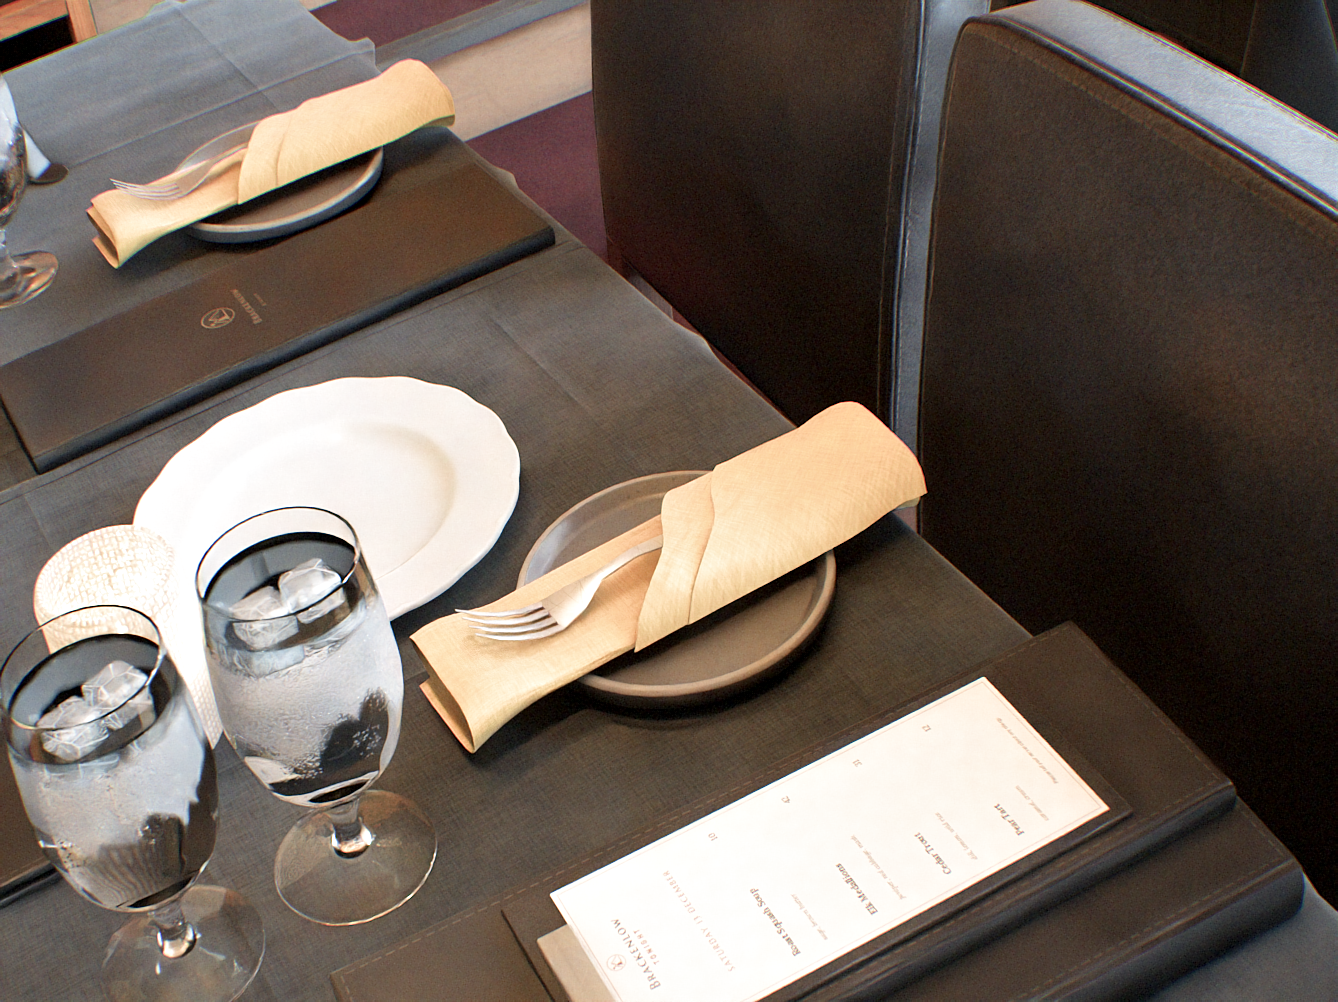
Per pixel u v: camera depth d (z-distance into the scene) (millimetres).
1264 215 861
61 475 1161
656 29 1413
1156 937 751
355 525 1068
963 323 1106
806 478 977
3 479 1168
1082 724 824
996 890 764
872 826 794
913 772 813
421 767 927
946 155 1085
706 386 1127
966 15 1134
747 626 949
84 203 1432
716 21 1326
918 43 1129
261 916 870
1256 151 874
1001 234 1046
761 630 945
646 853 802
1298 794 924
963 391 1123
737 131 1338
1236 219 876
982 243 1066
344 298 1238
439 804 907
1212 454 921
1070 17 1010
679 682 926
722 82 1340
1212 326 902
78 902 893
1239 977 764
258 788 932
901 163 1173
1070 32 994
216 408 1189
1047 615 1098
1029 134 1005
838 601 971
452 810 902
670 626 935
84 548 936
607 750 917
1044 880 764
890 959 747
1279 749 929
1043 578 1091
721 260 1419
